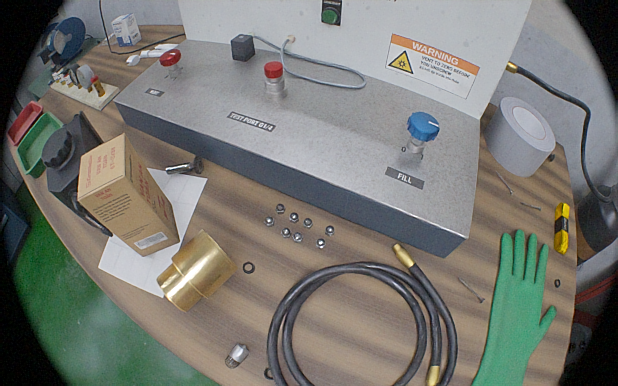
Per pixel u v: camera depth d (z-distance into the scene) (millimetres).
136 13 710
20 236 1058
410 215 288
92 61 635
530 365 238
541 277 298
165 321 280
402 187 304
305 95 382
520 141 361
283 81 361
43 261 1080
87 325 944
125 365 878
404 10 300
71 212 349
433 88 377
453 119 370
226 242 340
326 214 364
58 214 345
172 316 285
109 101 496
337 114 362
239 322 288
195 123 352
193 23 454
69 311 959
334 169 315
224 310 295
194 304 274
